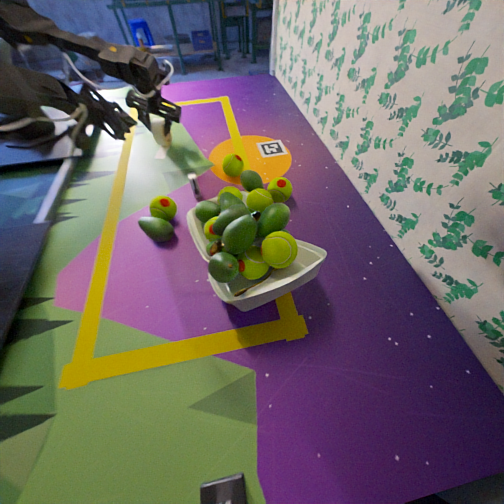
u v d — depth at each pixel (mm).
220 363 364
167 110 604
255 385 345
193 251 494
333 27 572
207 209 481
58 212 575
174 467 294
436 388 337
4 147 715
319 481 284
